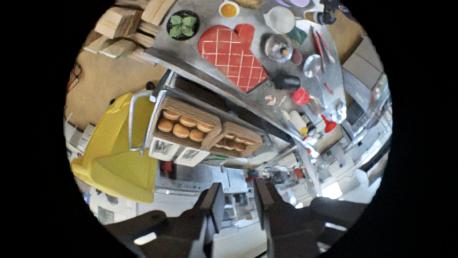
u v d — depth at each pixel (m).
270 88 0.566
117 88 1.129
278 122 0.701
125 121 0.744
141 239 0.953
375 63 0.583
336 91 0.646
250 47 0.366
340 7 0.068
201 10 0.269
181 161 0.809
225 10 0.259
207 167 2.823
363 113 1.839
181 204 2.319
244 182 3.266
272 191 0.061
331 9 0.111
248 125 0.694
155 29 0.716
